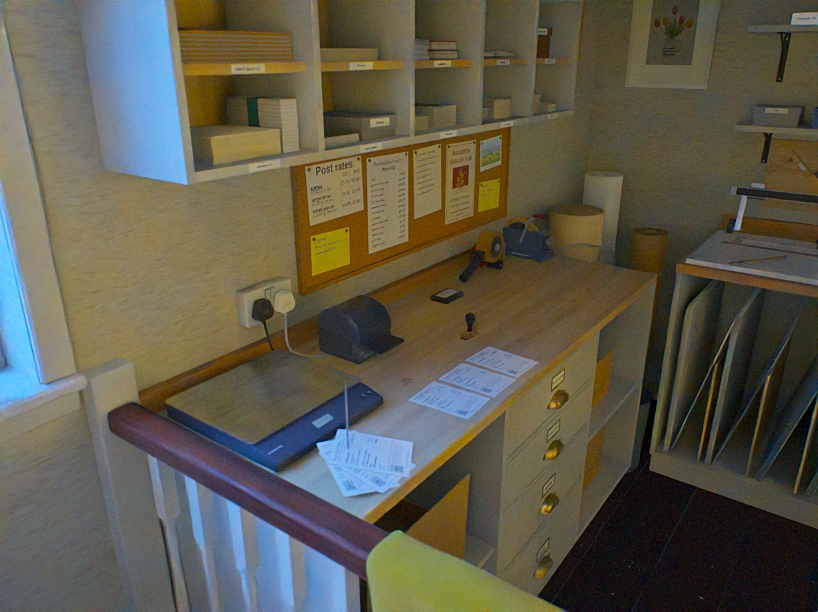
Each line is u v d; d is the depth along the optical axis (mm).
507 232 2429
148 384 1387
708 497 2503
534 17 1893
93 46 1115
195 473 1117
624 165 2983
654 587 2083
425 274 2115
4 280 1155
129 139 1132
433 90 1810
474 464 1551
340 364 1599
